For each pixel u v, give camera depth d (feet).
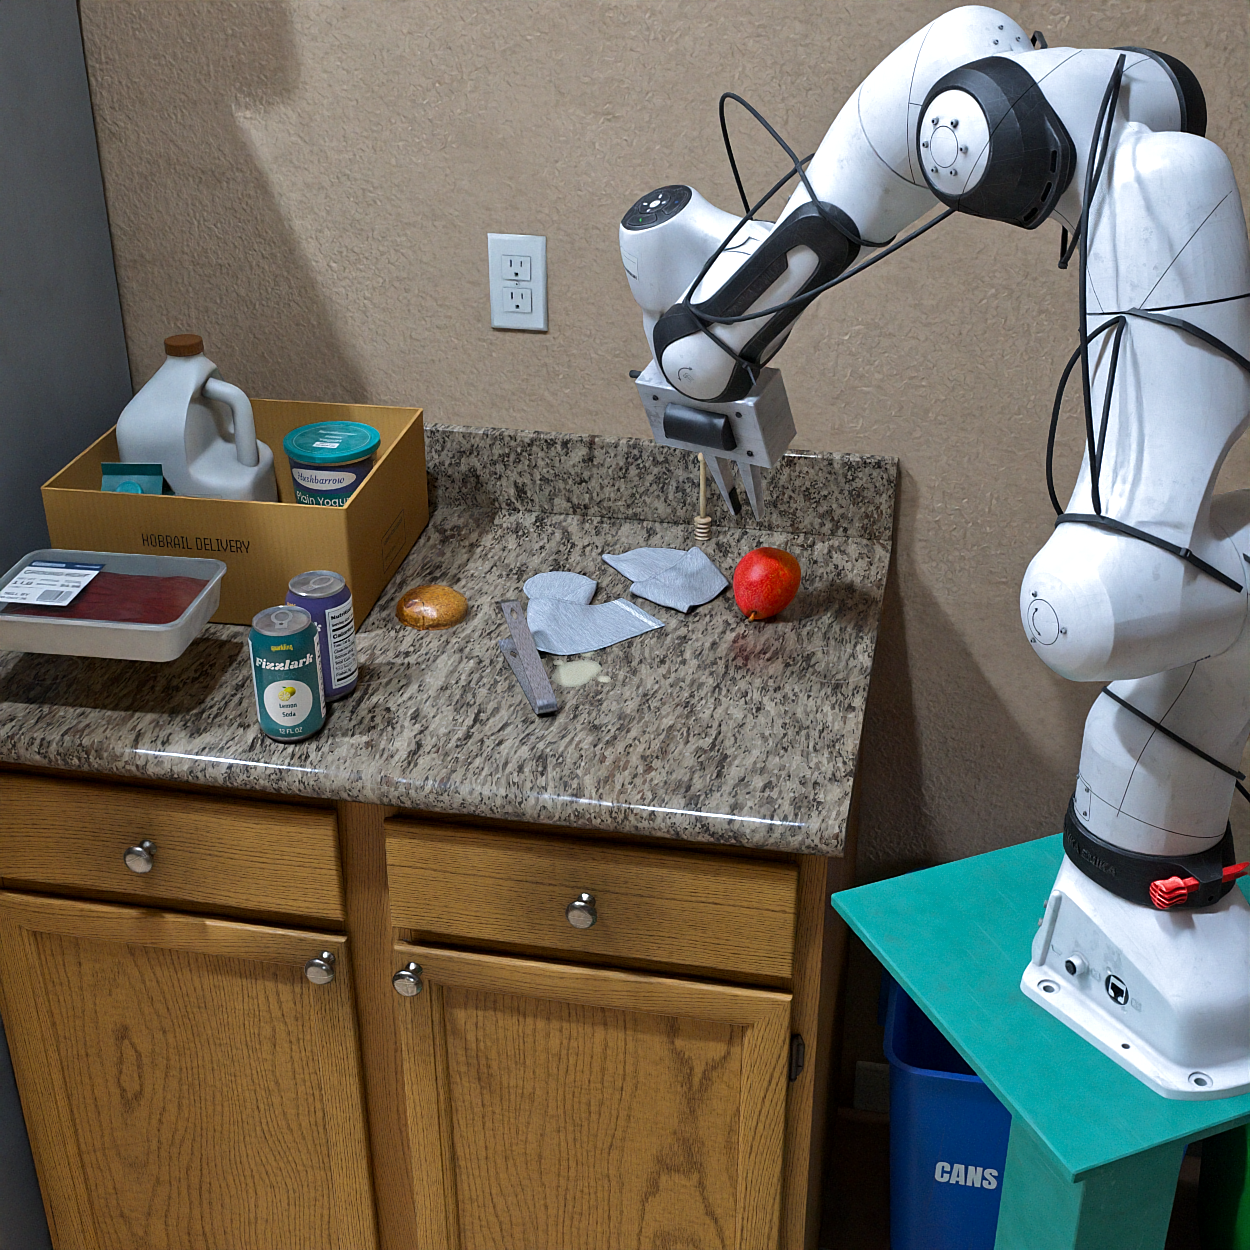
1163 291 3.616
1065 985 4.298
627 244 5.045
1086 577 3.666
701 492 6.699
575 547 6.723
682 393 4.942
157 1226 6.534
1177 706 3.997
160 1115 6.247
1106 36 5.830
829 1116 7.240
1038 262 6.223
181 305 7.000
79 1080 6.249
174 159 6.716
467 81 6.342
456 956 5.573
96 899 5.875
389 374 6.953
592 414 6.853
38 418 6.377
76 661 5.918
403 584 6.439
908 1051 7.655
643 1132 5.801
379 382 6.978
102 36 6.547
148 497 5.954
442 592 6.164
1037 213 3.743
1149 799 3.997
